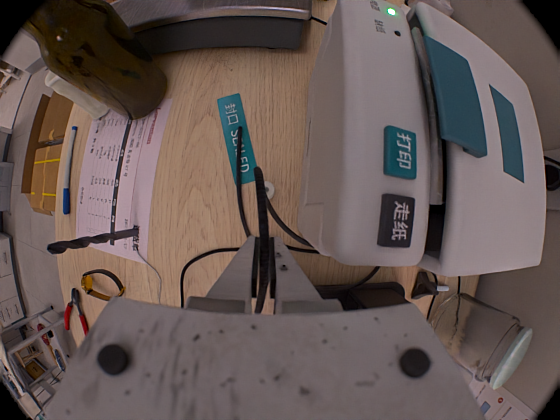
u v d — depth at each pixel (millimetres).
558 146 92
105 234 162
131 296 225
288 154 226
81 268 219
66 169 201
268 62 218
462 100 63
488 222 74
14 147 934
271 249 92
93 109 183
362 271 237
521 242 77
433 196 82
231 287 66
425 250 114
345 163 85
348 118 83
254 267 79
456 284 247
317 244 116
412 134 77
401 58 79
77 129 207
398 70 79
